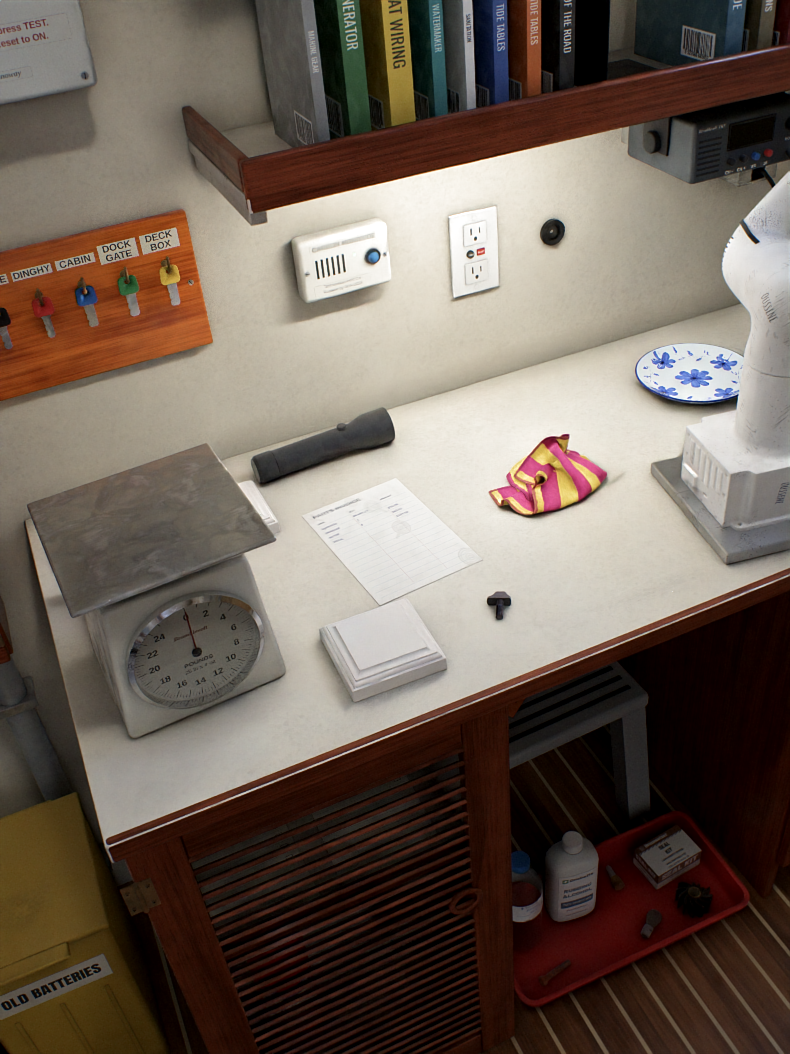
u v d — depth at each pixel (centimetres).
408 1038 136.8
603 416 137.7
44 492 129.3
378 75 99.3
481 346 144.8
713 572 111.2
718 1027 148.2
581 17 110.8
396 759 102.2
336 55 95.9
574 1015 151.6
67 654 109.5
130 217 114.9
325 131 97.8
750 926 160.3
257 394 134.2
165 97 109.4
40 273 112.8
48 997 131.6
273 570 117.8
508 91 103.2
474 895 123.8
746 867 165.4
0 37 92.6
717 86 109.4
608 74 118.2
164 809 92.2
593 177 137.1
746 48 113.8
